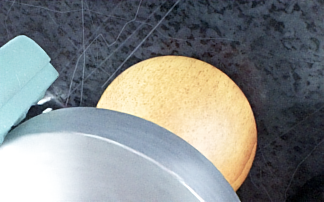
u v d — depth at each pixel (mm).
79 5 144
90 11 143
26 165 78
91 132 70
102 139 68
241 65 127
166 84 112
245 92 130
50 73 87
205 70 114
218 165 108
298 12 113
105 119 74
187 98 109
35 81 83
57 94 162
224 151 108
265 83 126
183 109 108
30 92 80
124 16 138
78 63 153
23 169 79
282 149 131
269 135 132
